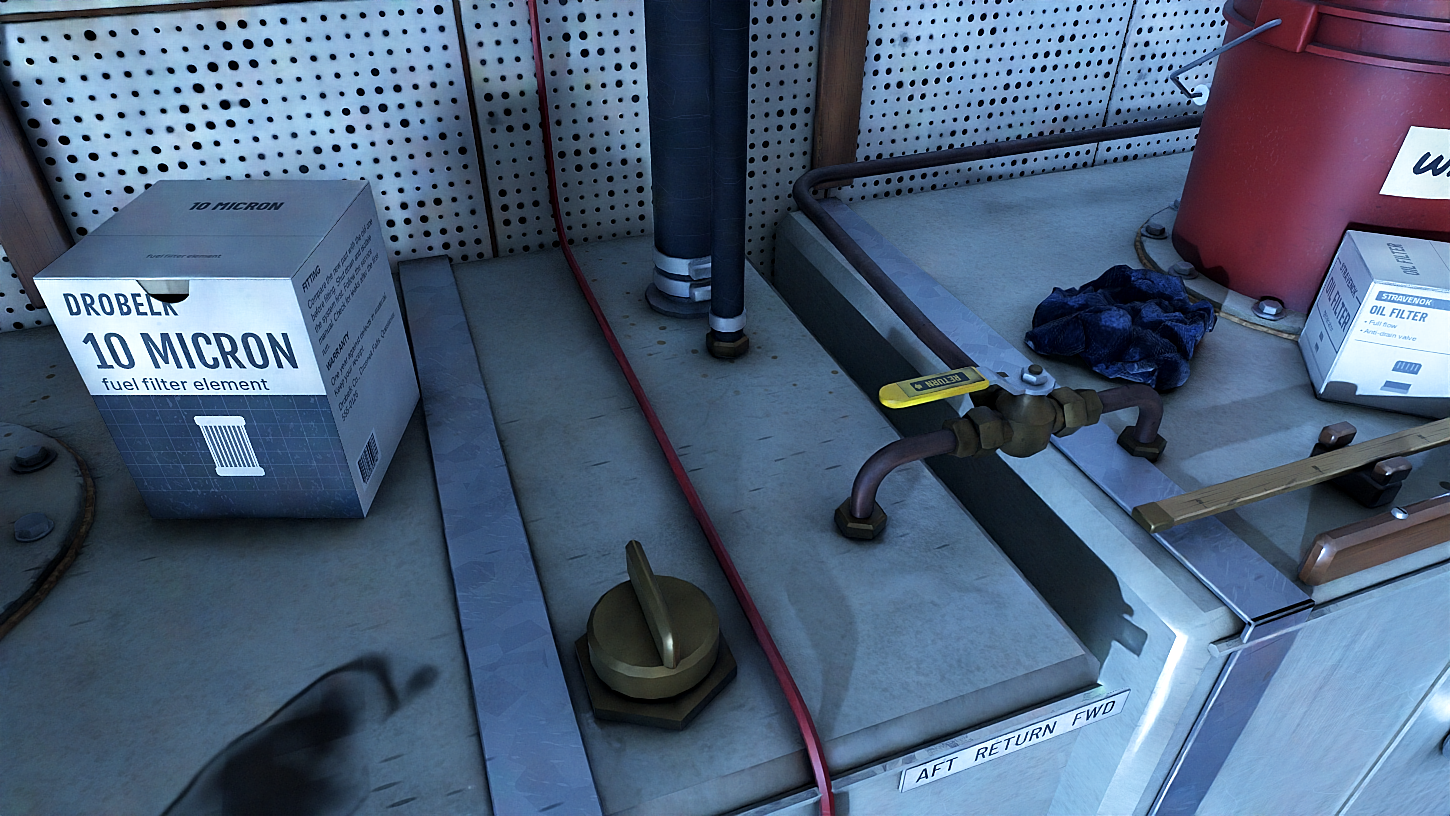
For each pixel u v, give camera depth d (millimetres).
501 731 377
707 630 388
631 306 675
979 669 409
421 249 729
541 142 715
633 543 399
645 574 384
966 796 430
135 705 391
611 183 755
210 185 487
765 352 624
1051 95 862
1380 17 538
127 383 435
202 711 389
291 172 662
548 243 765
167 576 452
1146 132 815
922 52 789
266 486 474
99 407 443
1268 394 587
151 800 356
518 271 720
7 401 573
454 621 430
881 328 670
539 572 456
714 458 530
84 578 451
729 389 588
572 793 355
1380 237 579
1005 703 403
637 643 382
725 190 549
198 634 423
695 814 361
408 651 416
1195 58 897
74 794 358
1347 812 682
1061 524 510
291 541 473
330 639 421
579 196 751
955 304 672
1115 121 906
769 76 751
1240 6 633
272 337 420
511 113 694
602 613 395
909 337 647
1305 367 613
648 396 581
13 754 372
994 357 614
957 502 506
